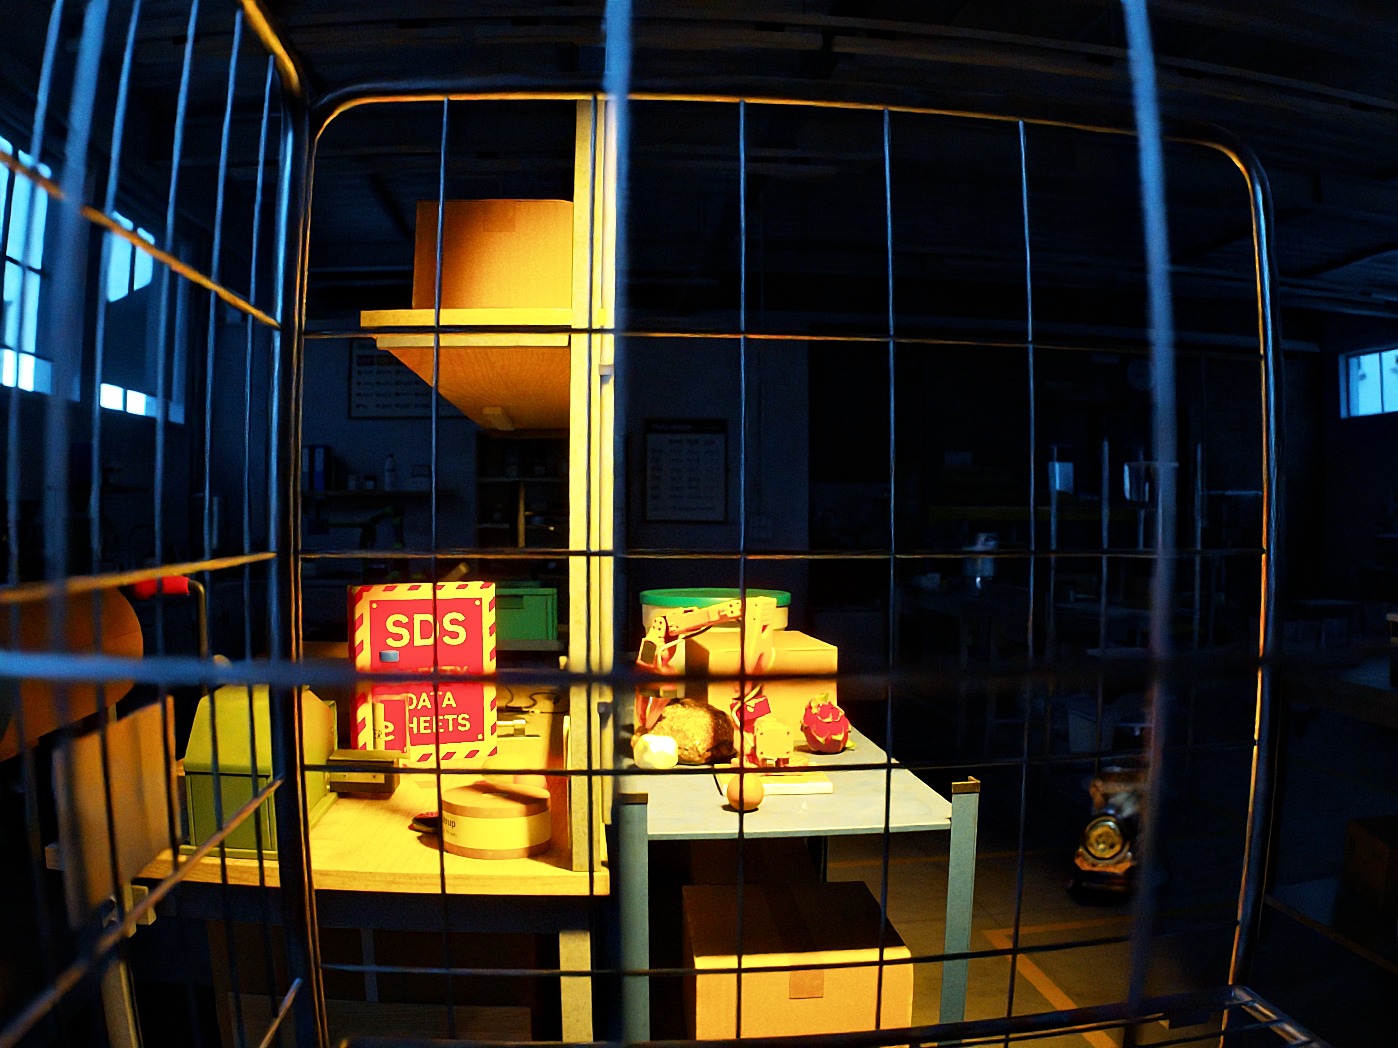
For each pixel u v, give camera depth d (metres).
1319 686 3.108
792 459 8.533
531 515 3.196
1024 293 13.141
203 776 1.471
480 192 6.188
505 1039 1.861
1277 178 7.552
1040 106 0.925
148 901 0.543
